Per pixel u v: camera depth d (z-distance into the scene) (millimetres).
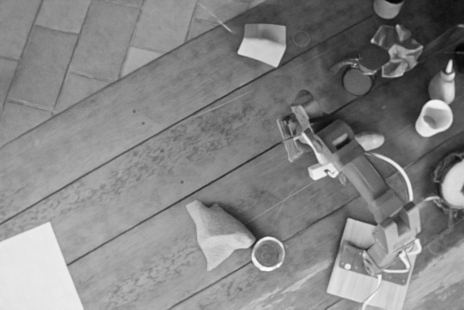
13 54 2772
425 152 1857
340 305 1756
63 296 1759
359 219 1812
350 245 1773
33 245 1791
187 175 1841
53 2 2831
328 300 1760
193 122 1877
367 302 1731
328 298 1761
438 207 1820
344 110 1886
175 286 1768
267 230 1805
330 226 1808
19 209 1817
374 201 1348
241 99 1893
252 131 1871
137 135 1868
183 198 1830
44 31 2797
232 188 1832
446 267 1779
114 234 1802
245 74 1911
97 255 1787
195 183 1836
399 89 1901
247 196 1827
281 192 1829
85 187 1832
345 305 1756
